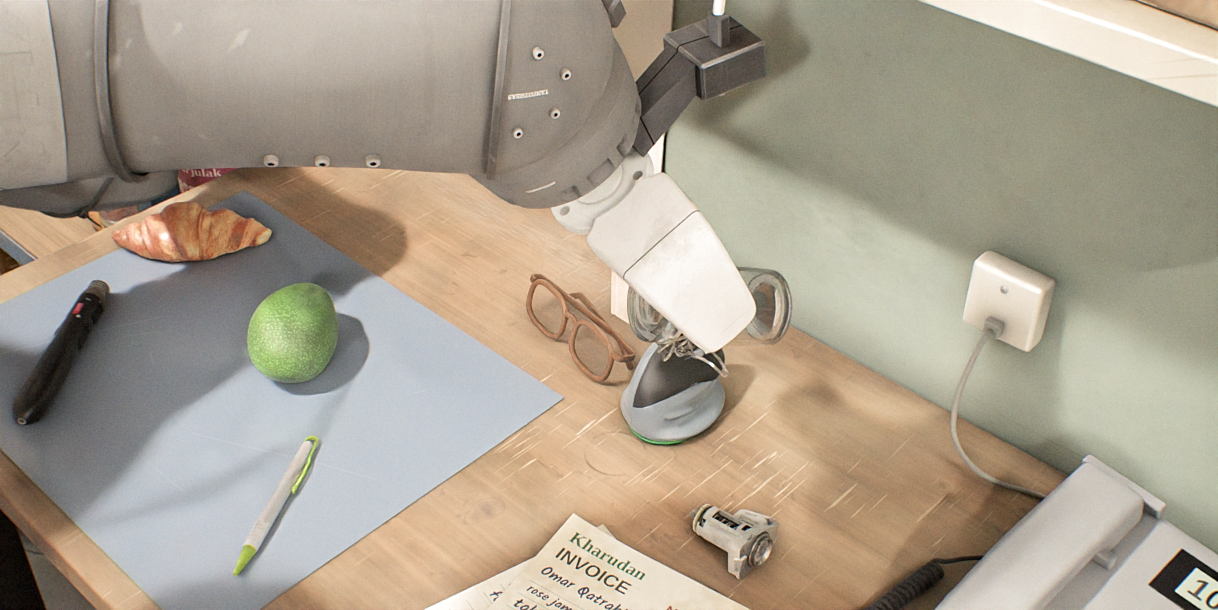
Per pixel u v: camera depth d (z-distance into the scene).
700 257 0.686
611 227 0.711
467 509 0.971
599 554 0.932
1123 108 0.851
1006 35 0.886
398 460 1.008
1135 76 0.573
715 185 1.142
